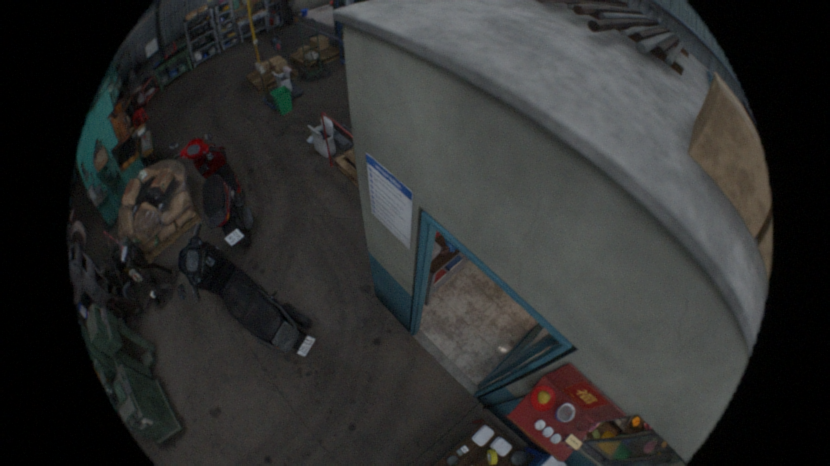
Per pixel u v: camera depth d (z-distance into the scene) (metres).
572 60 0.939
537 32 1.059
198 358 2.871
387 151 1.513
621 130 0.727
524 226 1.091
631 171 0.638
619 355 1.021
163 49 5.503
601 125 0.725
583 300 1.046
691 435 0.751
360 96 1.404
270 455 2.418
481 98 0.906
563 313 1.176
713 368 0.617
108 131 2.787
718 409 0.566
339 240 3.840
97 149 2.651
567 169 0.819
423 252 1.880
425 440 2.676
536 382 1.703
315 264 3.648
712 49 1.467
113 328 1.911
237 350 3.003
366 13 1.057
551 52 0.952
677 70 1.192
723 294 0.539
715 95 0.533
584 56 0.984
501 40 0.959
